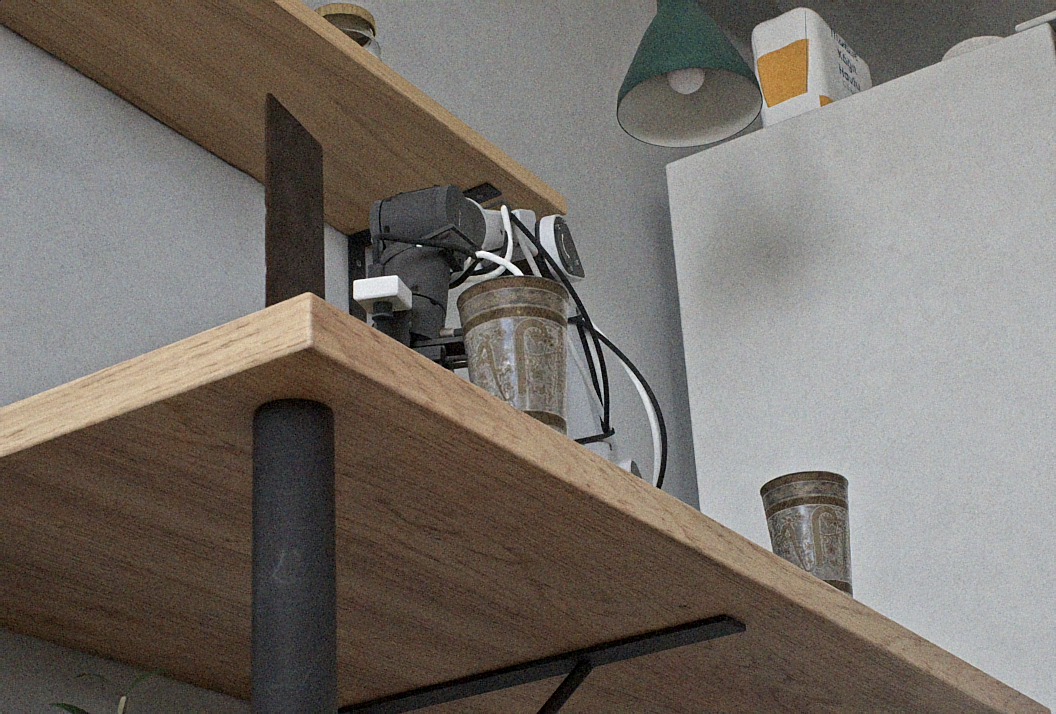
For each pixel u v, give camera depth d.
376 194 2.058
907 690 1.868
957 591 2.333
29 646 1.561
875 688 1.854
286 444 1.157
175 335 1.834
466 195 2.063
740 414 2.591
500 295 1.412
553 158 2.639
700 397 2.636
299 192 1.248
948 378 2.438
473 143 1.982
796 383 2.559
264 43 1.797
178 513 1.332
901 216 2.558
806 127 2.693
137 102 1.873
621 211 2.779
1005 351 2.408
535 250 1.795
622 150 2.843
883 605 2.380
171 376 1.161
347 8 2.008
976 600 2.316
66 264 1.731
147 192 1.860
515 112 2.580
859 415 2.490
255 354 1.128
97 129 1.823
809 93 2.784
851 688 1.849
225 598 1.501
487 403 1.258
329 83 1.863
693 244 2.732
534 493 1.338
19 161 1.717
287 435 1.159
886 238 2.559
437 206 1.569
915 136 2.589
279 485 1.146
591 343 1.864
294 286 1.209
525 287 1.414
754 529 2.518
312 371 1.138
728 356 2.633
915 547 2.383
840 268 2.583
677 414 2.744
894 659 1.767
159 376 1.167
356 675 1.711
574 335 1.869
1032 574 2.288
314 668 1.100
